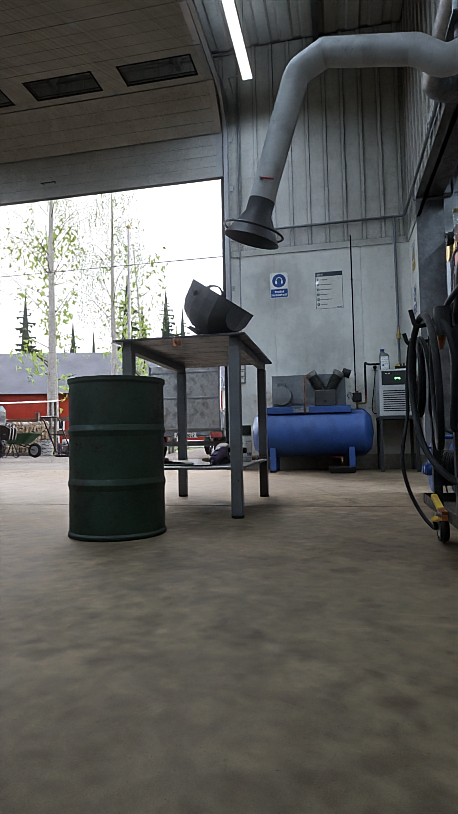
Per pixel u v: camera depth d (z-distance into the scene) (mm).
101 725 674
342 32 6079
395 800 525
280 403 5520
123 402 1933
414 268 5429
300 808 517
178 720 683
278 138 2764
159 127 6282
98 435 1918
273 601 1170
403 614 1068
